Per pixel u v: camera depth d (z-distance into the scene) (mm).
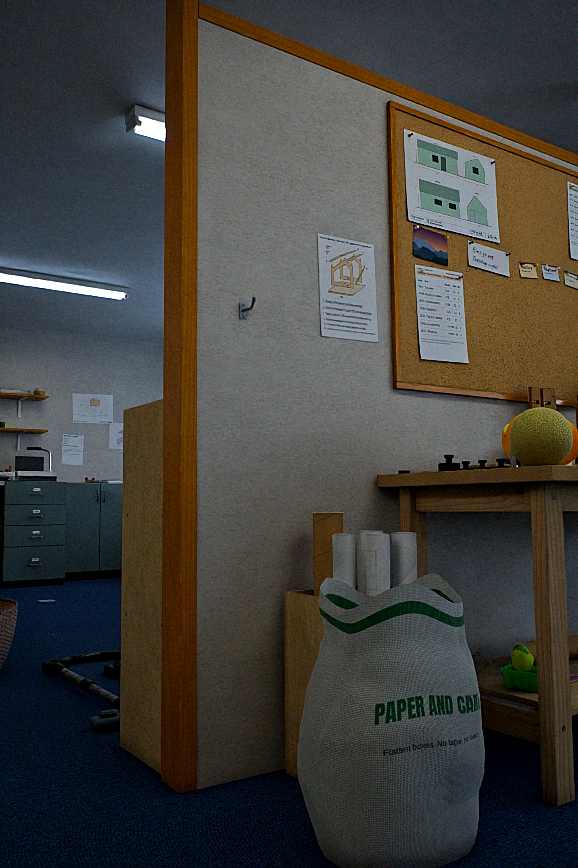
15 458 6937
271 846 1501
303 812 1666
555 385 2679
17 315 6802
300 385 2073
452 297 2420
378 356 2241
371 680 1393
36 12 2642
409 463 2274
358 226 2240
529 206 2682
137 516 2107
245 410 1968
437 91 3171
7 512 6360
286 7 2627
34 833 1571
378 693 1383
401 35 2790
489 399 2497
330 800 1395
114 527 7170
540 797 1739
